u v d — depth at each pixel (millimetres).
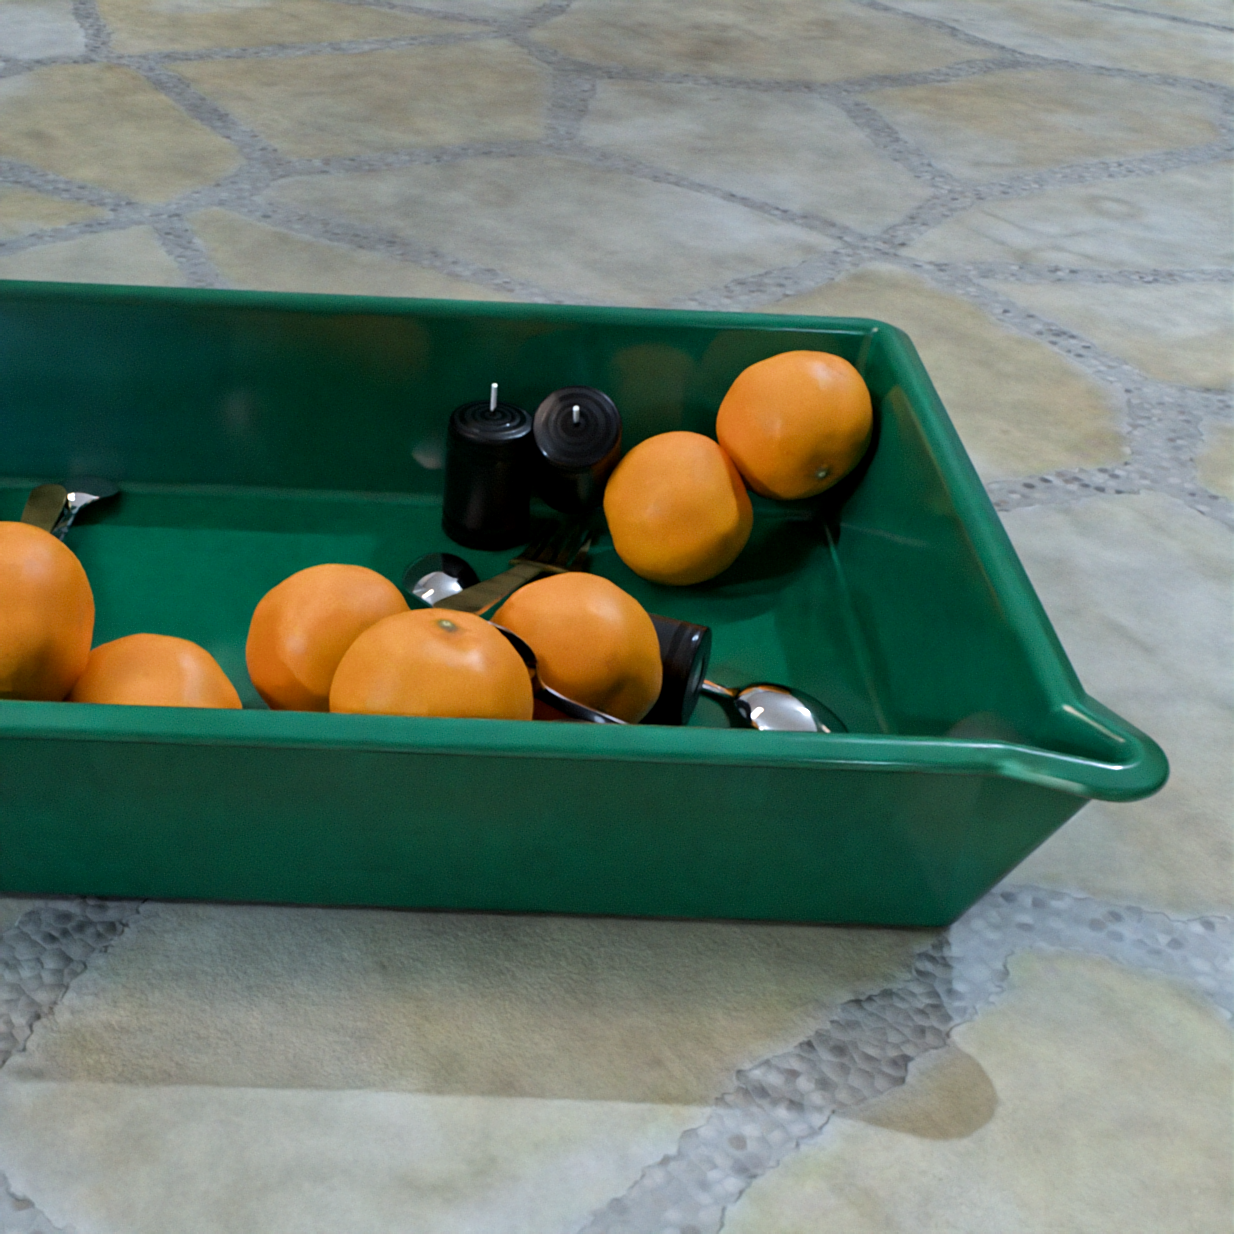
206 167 1048
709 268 955
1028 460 788
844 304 923
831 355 660
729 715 612
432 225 988
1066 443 804
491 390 695
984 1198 452
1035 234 1019
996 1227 444
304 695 560
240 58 1231
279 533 696
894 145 1141
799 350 685
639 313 680
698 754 462
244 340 684
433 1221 438
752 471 660
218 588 662
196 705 525
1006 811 487
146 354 687
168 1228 433
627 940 523
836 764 463
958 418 819
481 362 688
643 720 608
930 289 946
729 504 645
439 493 719
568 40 1303
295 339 683
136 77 1185
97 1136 455
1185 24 1423
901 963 521
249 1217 437
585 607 540
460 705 478
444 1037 488
